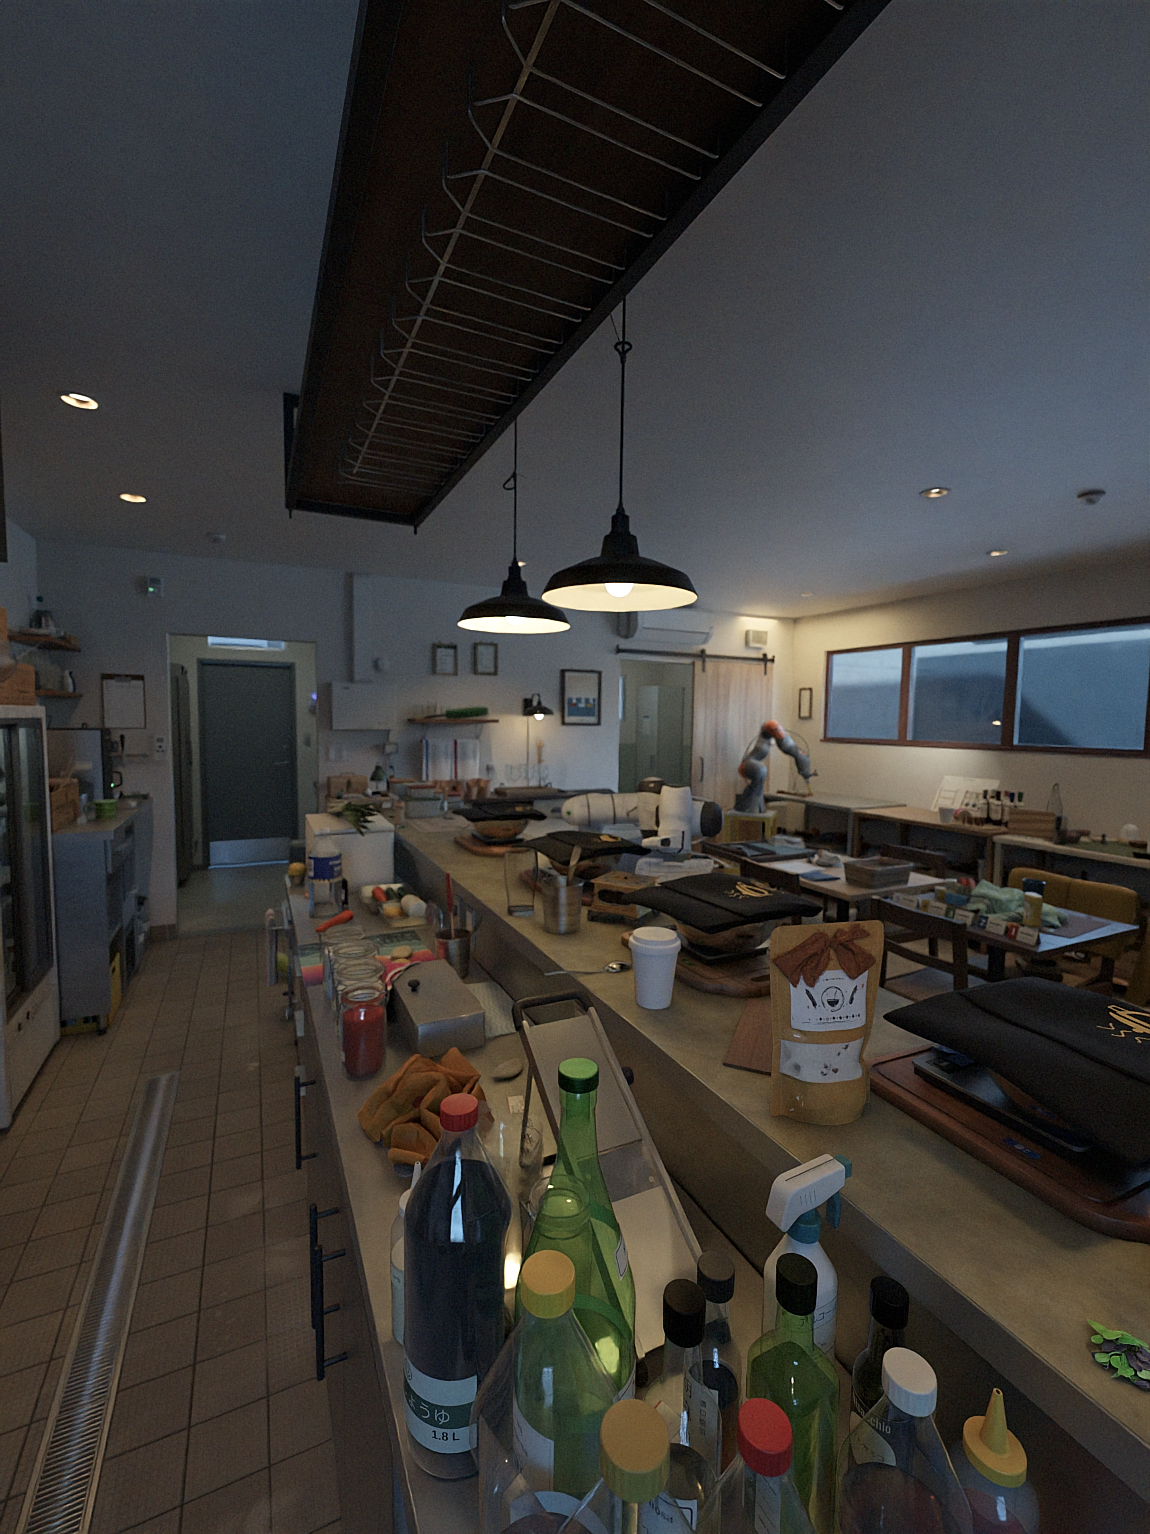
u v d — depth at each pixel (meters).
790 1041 0.811
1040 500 2.982
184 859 5.612
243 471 2.754
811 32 0.650
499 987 1.679
